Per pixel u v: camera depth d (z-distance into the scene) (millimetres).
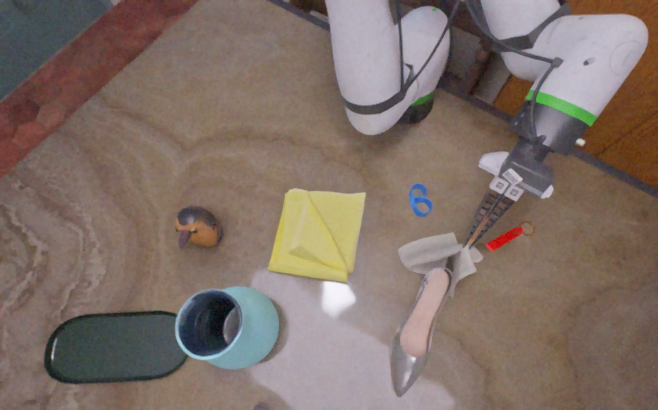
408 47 682
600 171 864
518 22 554
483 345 727
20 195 858
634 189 846
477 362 715
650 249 794
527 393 695
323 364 717
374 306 756
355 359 720
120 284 779
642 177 1257
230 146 900
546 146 518
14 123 1960
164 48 1017
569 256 790
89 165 885
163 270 789
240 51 1010
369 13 510
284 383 706
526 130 529
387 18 538
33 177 875
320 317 750
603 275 774
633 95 1043
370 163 878
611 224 815
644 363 711
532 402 689
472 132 907
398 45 598
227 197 850
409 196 842
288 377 709
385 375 709
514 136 901
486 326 740
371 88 610
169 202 847
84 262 797
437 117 924
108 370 714
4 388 708
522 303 755
